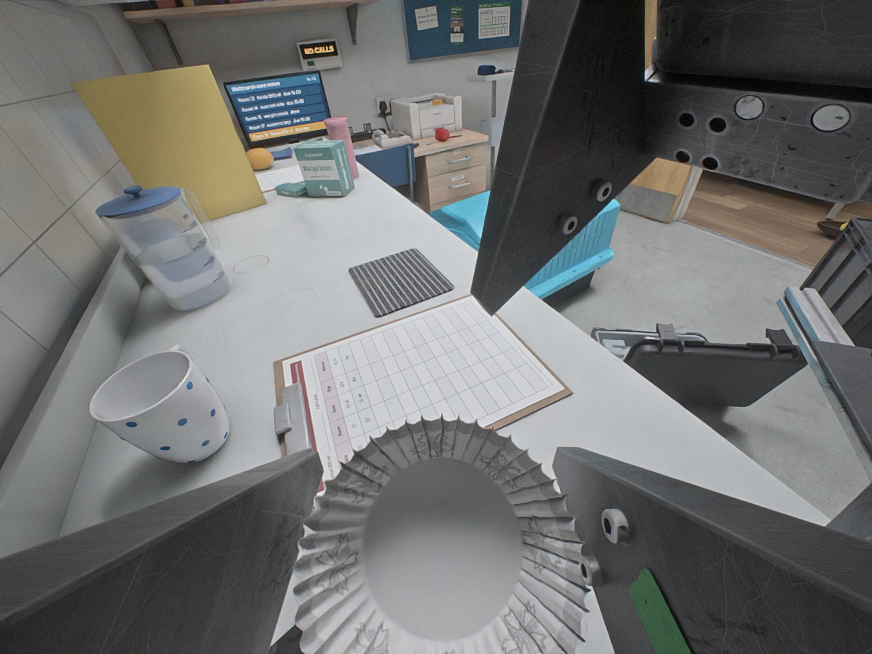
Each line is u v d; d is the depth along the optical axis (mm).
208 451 343
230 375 440
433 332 464
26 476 294
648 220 2585
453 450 108
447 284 552
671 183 2370
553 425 347
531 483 95
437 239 685
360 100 2189
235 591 60
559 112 80
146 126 714
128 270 606
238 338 496
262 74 1894
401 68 2194
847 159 68
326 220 809
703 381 1109
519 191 88
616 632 69
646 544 59
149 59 1662
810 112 67
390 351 443
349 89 2127
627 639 65
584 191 102
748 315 1707
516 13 2312
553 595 86
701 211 2629
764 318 1681
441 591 98
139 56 1492
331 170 875
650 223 2545
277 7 1582
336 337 480
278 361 448
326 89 2072
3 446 324
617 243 2359
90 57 910
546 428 345
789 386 1372
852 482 1079
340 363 434
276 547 75
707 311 1755
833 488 1071
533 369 400
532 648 83
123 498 324
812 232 2263
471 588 98
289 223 815
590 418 349
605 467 76
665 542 54
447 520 105
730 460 304
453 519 105
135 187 475
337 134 942
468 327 466
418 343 450
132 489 330
